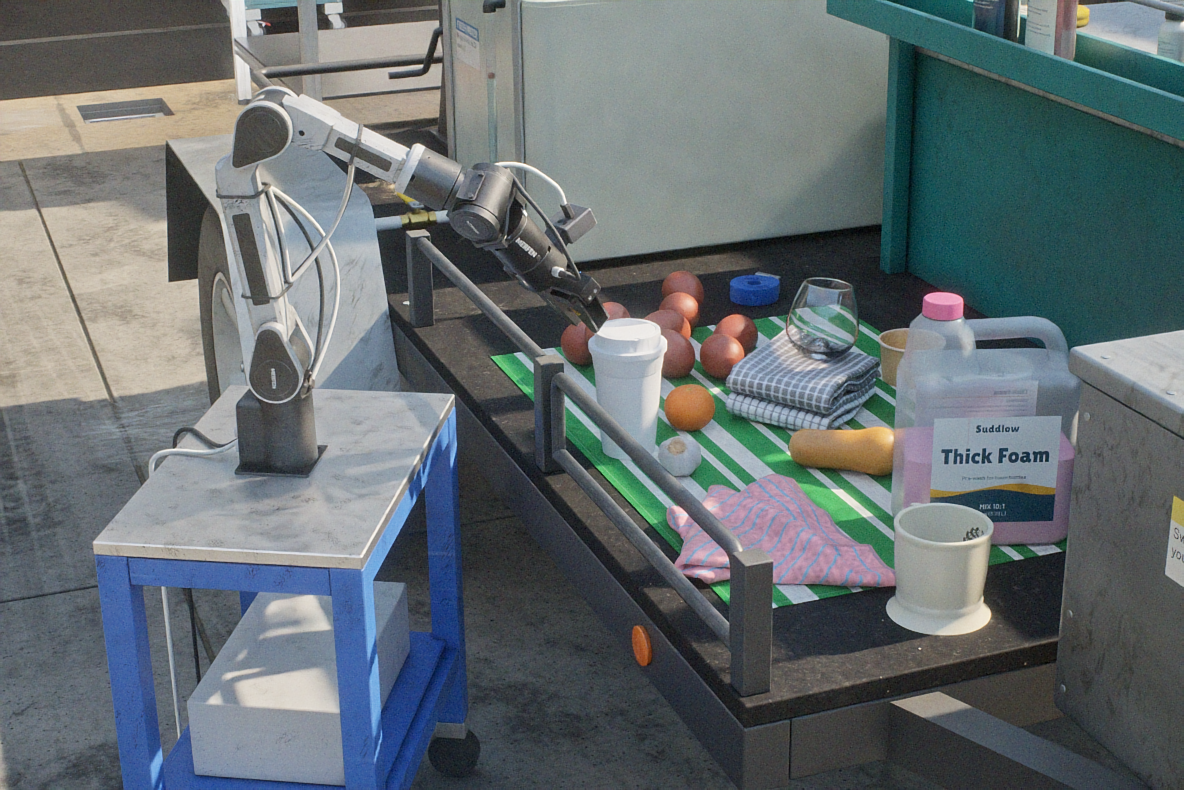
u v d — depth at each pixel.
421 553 3.290
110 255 4.943
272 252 2.164
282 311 2.174
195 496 2.170
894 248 2.999
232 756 2.227
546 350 2.707
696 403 2.399
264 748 2.216
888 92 2.928
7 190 5.563
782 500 2.167
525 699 2.828
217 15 8.162
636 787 2.606
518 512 2.417
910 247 3.007
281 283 2.187
